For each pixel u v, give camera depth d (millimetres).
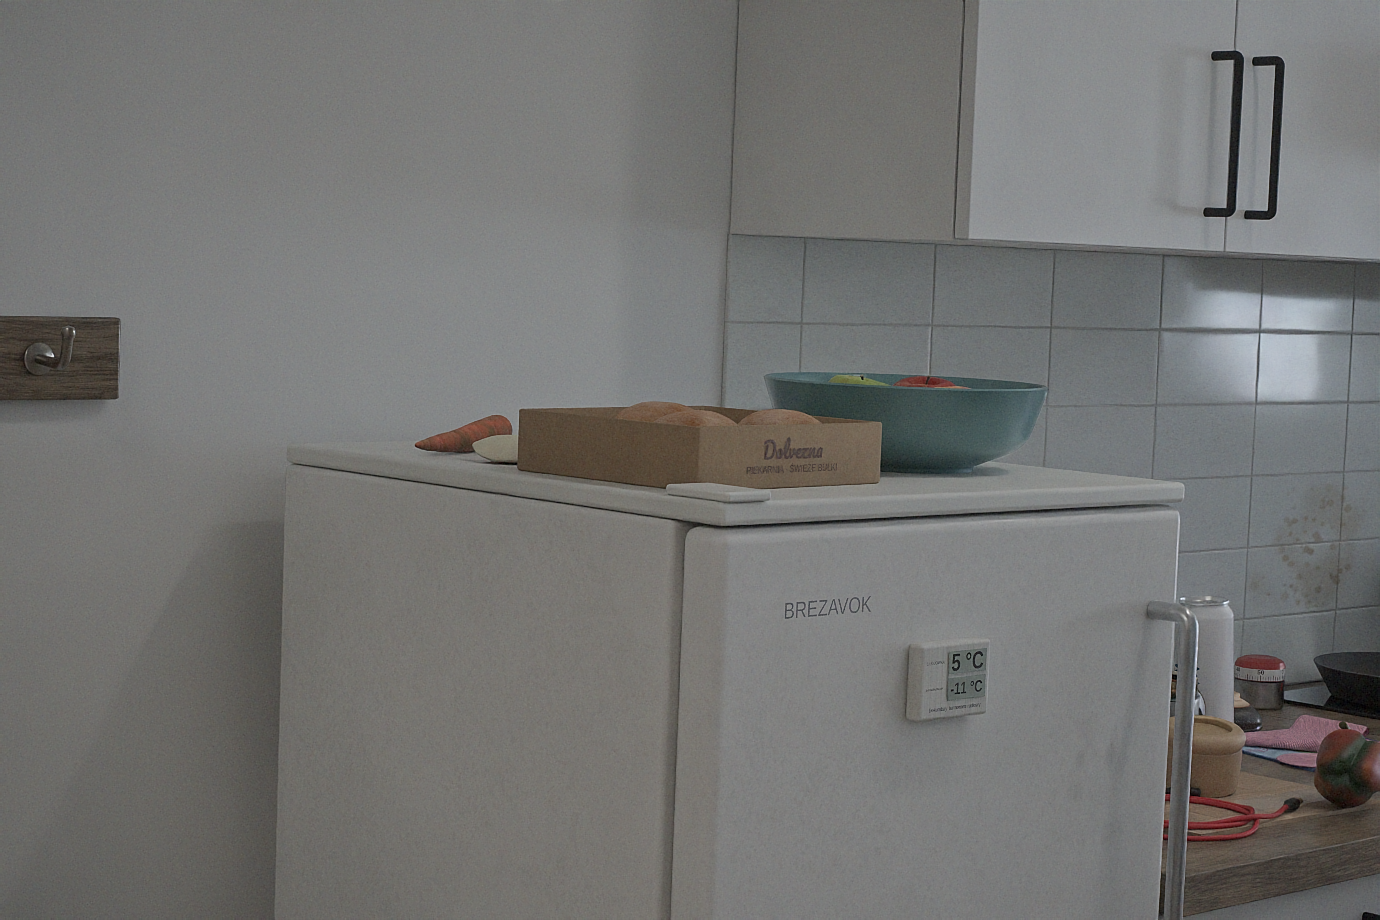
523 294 2623
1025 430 2334
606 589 2072
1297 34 2875
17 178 2253
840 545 2061
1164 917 2314
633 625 2050
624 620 2057
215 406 2401
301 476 2374
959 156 2560
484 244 2586
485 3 2563
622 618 2059
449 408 2575
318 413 2475
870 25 2640
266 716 2465
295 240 2443
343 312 2484
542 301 2640
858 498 2073
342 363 2488
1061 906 2277
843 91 2669
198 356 2385
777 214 2742
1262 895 2467
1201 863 2437
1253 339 3404
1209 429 3359
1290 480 3483
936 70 2577
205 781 2427
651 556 2032
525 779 2151
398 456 2291
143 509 2361
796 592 2034
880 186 2635
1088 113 2656
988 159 2564
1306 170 2906
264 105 2408
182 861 2418
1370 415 3592
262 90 2406
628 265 2710
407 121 2514
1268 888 2472
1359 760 2662
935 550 2134
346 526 2325
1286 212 2888
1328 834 2585
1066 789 2268
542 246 2634
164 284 2356
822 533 2049
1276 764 2948
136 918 2391
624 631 2058
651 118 2714
